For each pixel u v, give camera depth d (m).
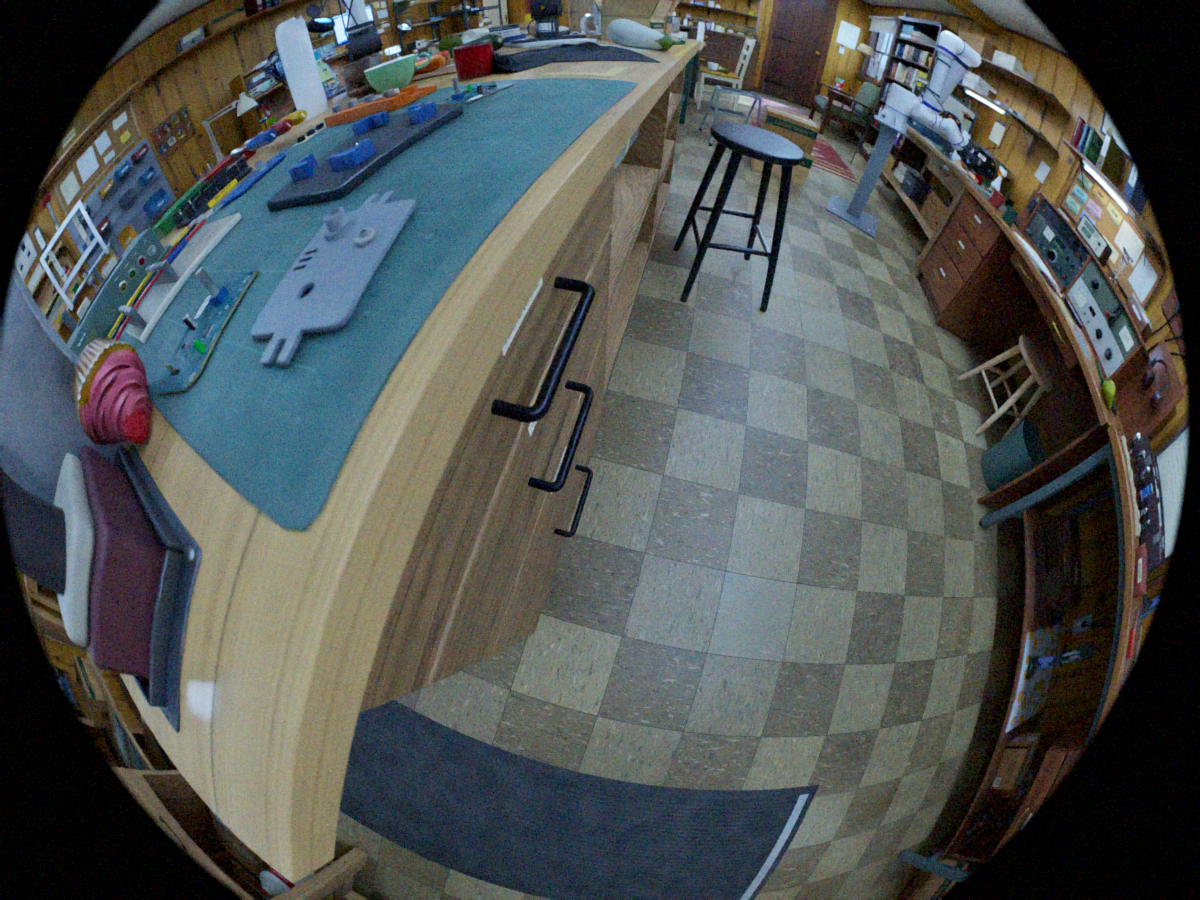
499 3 2.570
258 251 0.164
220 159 1.151
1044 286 0.561
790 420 1.118
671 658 0.794
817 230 1.705
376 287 0.133
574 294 0.382
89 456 0.051
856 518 0.950
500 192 0.166
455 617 0.255
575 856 0.478
